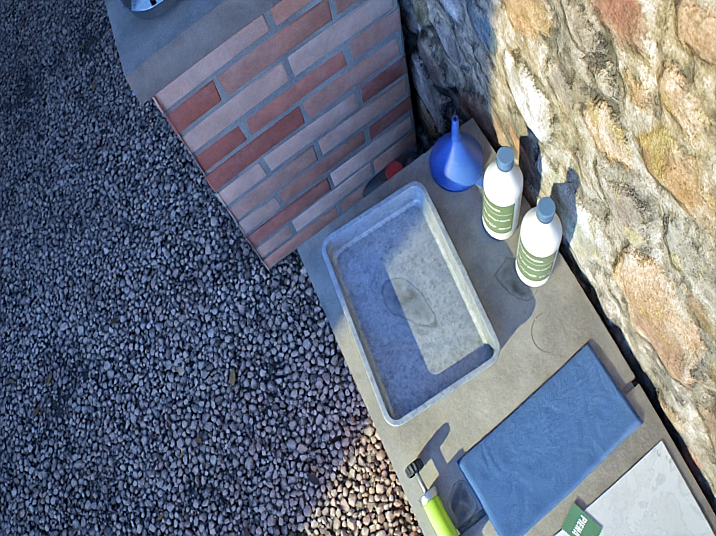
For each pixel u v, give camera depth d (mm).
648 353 886
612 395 903
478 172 1092
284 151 1359
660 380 882
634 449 871
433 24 1172
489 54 985
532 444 906
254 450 1498
